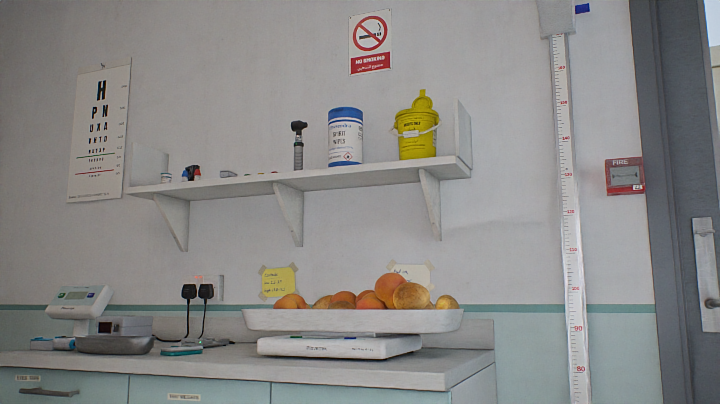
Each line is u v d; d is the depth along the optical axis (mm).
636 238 1480
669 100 1567
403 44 1816
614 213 1509
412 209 1722
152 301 2036
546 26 1553
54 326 2195
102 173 2204
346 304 1452
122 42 2287
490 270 1608
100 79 2290
